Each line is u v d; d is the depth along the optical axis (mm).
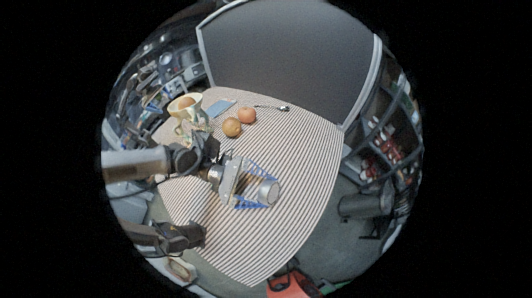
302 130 423
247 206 220
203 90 1205
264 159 353
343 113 363
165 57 443
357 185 867
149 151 84
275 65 392
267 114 490
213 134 433
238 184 306
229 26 226
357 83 208
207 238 193
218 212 252
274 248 184
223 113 520
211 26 216
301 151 364
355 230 515
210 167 216
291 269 409
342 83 263
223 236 205
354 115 303
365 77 157
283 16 116
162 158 99
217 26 222
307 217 233
